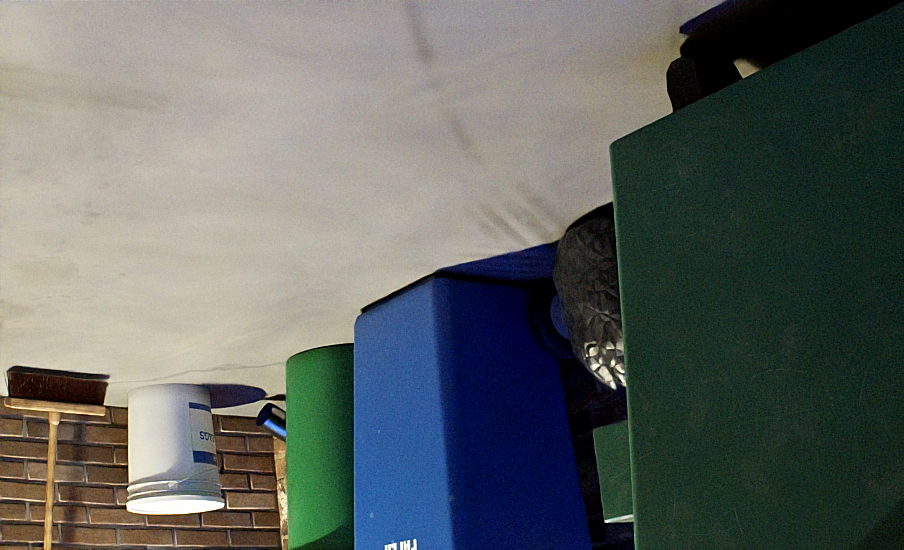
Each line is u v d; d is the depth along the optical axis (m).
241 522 3.980
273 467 4.145
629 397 1.689
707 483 1.555
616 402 3.035
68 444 3.625
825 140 1.509
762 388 1.517
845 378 1.423
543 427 2.800
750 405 1.527
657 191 1.720
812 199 1.510
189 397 3.580
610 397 3.053
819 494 1.418
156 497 3.429
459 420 2.645
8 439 3.487
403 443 2.745
